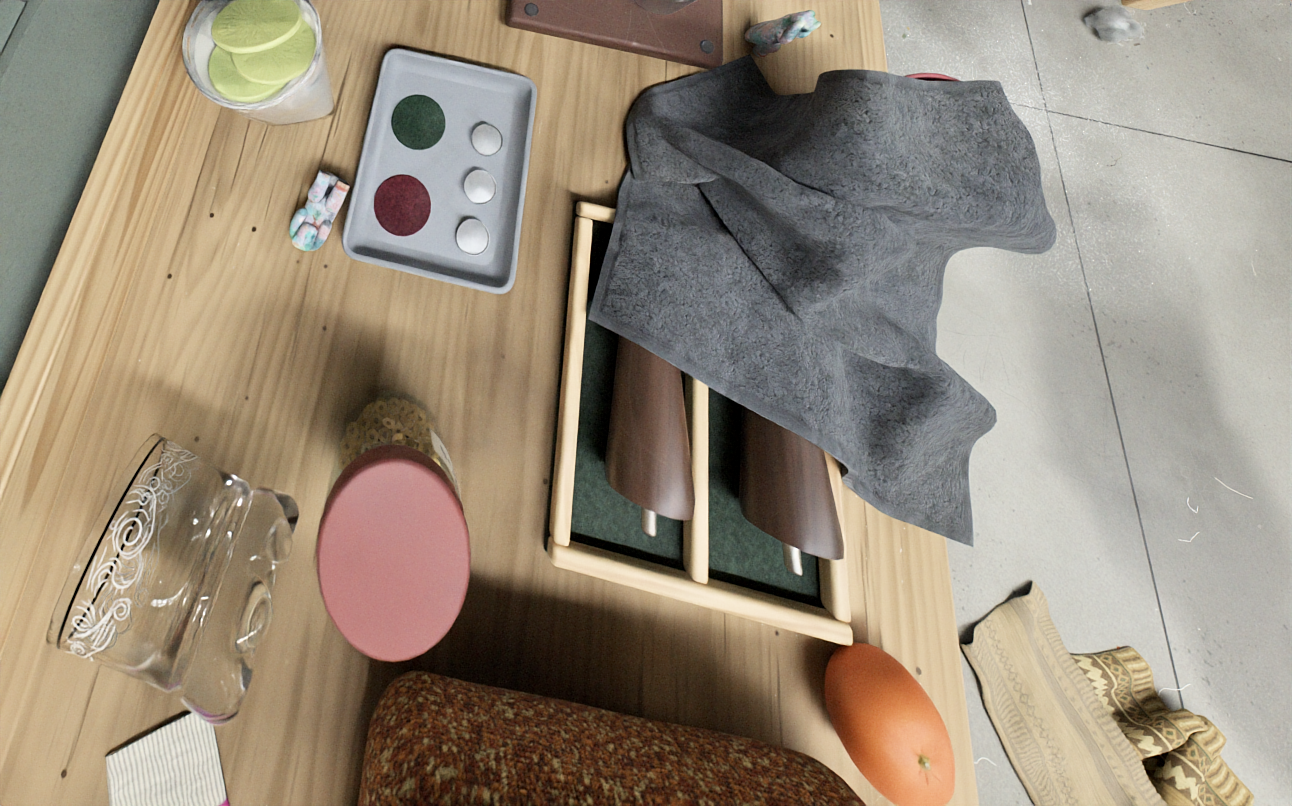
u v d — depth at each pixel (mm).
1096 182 1194
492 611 280
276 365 318
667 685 272
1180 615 933
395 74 378
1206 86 1279
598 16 380
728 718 268
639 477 266
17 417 250
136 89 306
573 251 335
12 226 258
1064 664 901
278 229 345
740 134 355
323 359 319
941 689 273
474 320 328
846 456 274
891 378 307
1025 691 884
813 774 238
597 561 277
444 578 220
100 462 300
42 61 255
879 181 269
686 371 285
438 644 275
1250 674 907
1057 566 954
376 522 226
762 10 406
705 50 371
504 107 372
